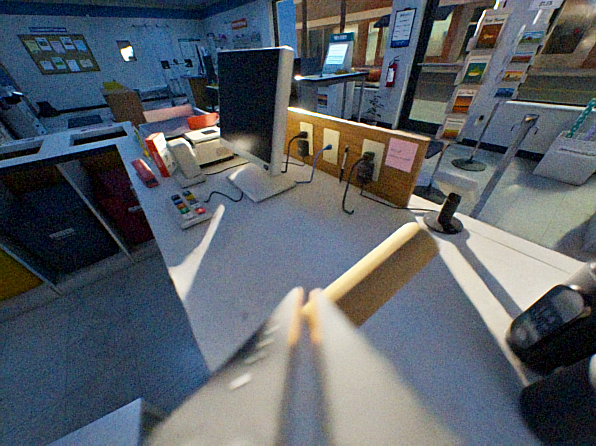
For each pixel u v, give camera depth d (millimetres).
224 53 640
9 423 1002
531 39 2031
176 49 8103
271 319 100
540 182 2475
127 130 1554
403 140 555
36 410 1035
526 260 473
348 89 4369
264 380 64
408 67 3632
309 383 315
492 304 397
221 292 441
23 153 1512
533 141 2860
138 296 1509
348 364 71
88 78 7086
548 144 2769
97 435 313
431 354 337
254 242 553
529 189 2370
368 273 138
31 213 1593
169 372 1137
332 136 731
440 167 2878
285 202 693
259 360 73
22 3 5760
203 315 404
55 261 1478
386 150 605
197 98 5646
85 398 1064
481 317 379
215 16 7366
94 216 1513
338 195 713
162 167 847
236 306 415
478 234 543
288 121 889
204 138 869
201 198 734
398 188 625
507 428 270
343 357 75
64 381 1125
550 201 2181
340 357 75
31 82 6429
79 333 1320
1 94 3133
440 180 468
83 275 1562
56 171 1654
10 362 1208
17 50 6038
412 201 668
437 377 314
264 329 92
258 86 548
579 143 2255
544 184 2438
